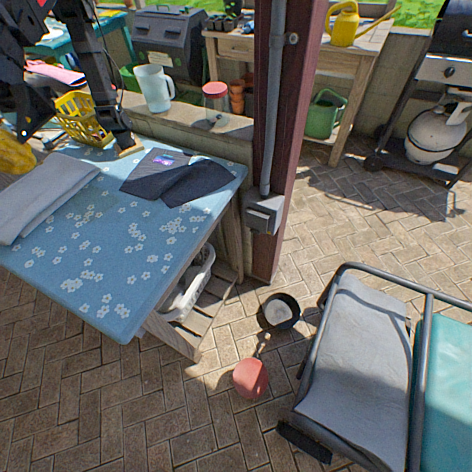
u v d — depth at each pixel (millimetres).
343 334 784
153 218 672
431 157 1736
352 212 1733
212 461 1027
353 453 564
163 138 886
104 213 693
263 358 1237
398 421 617
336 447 574
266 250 1169
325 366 755
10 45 396
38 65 991
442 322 745
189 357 1067
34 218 675
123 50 2751
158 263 589
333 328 811
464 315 1295
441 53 1291
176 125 806
